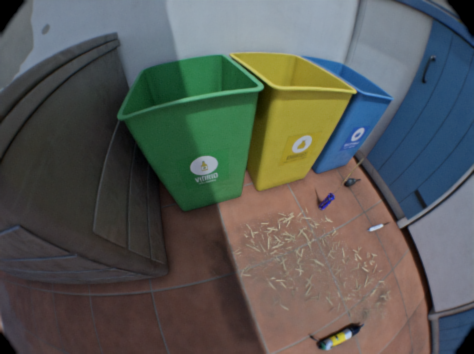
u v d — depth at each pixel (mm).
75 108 157
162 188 638
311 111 356
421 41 158
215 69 483
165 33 352
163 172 375
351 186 655
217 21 369
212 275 459
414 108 330
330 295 406
